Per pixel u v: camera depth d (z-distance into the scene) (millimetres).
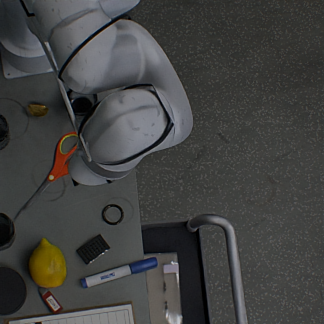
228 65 2517
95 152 913
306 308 2309
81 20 913
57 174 1380
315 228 2383
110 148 888
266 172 2422
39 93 1429
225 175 2409
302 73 2531
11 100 1421
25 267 1335
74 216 1368
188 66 2504
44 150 1399
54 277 1283
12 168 1384
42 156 1395
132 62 927
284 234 2370
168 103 907
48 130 1410
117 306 1316
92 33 908
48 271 1279
